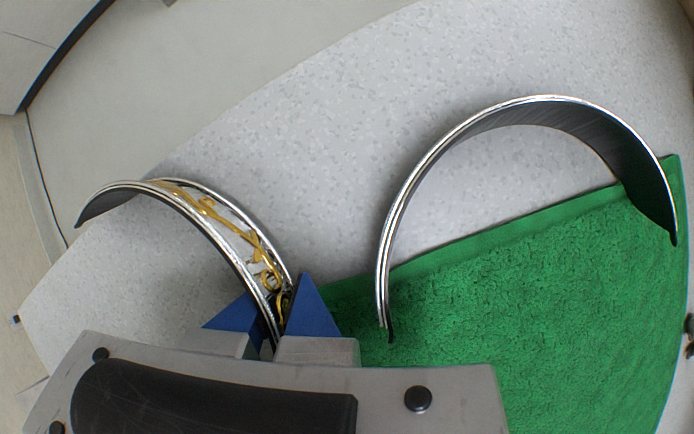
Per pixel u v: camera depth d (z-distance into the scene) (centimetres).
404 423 5.4
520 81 11.2
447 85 11.7
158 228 13.9
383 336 12.8
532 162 11.6
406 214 12.5
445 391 5.9
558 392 12.1
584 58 10.6
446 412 5.5
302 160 12.7
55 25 70.6
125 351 7.5
